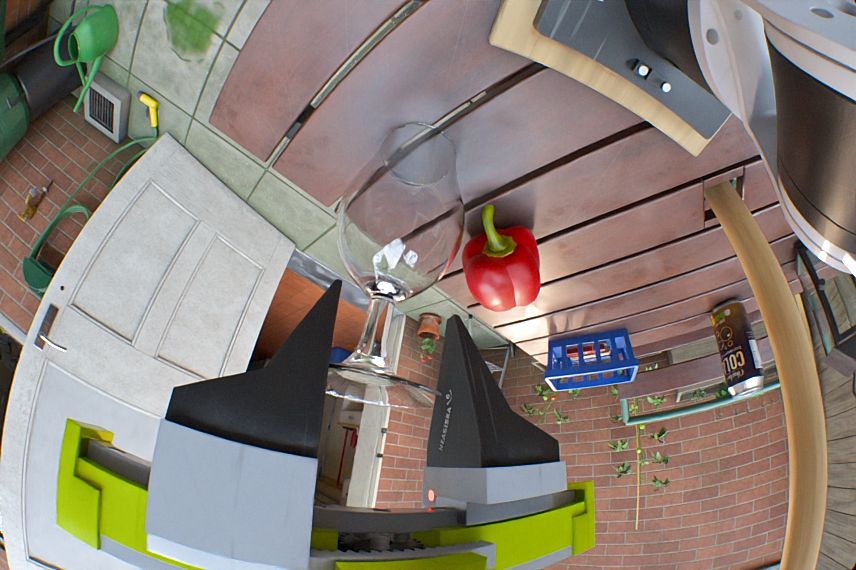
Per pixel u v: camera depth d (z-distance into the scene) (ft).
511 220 0.877
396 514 0.229
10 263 1.239
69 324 1.699
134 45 1.737
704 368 1.400
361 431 5.869
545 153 0.662
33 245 1.600
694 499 2.942
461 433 0.297
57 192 1.939
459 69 0.520
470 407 0.299
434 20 0.434
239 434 0.175
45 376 1.305
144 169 2.688
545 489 0.257
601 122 0.555
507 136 0.643
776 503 1.604
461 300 1.326
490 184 0.775
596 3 0.287
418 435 6.068
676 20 0.179
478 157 0.707
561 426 5.630
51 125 1.679
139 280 2.627
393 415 5.752
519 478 0.252
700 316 1.182
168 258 3.024
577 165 0.671
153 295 2.767
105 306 2.176
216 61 2.232
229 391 0.189
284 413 0.201
